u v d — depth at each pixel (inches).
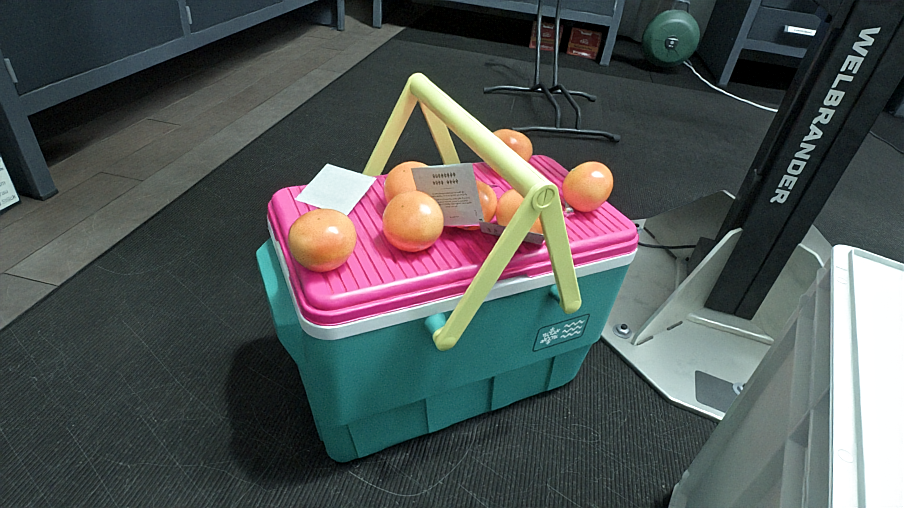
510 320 24.99
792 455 13.75
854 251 17.94
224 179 49.29
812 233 41.85
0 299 34.27
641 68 98.66
